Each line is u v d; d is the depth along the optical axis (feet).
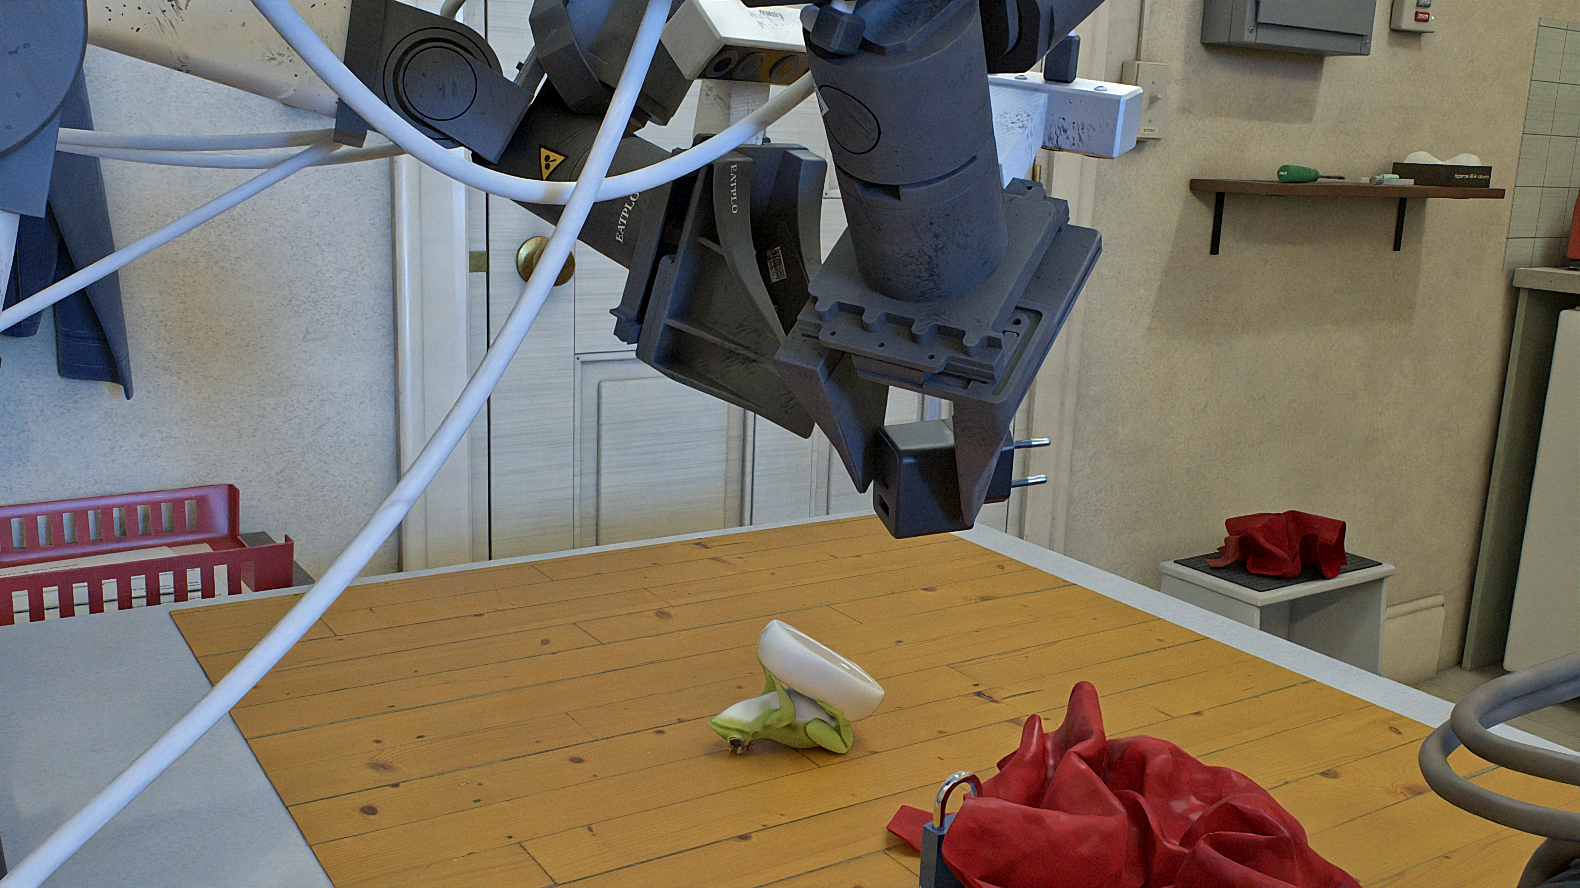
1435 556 10.103
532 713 3.194
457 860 2.548
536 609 3.875
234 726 3.079
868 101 1.462
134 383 5.017
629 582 4.136
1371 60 8.536
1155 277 7.864
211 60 1.989
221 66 1.994
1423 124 8.961
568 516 6.106
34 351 4.818
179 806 2.717
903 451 1.844
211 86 4.957
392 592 3.965
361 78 2.016
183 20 1.968
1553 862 1.272
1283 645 3.854
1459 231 9.431
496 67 2.070
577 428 6.053
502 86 2.059
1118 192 7.565
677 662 3.534
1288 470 8.917
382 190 5.368
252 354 5.225
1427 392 9.613
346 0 1.996
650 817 2.737
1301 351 8.740
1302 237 8.515
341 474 5.507
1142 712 3.341
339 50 2.005
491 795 2.799
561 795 2.811
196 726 1.185
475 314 5.681
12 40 0.903
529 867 2.535
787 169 2.066
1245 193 7.559
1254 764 3.083
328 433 5.445
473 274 5.641
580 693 3.317
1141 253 7.761
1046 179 7.258
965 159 1.539
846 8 1.422
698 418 6.397
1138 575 8.311
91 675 3.321
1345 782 3.012
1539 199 9.897
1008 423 1.667
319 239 5.274
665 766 2.957
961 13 1.456
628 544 4.534
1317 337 8.801
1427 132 9.002
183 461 5.166
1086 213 7.368
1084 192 7.338
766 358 1.989
